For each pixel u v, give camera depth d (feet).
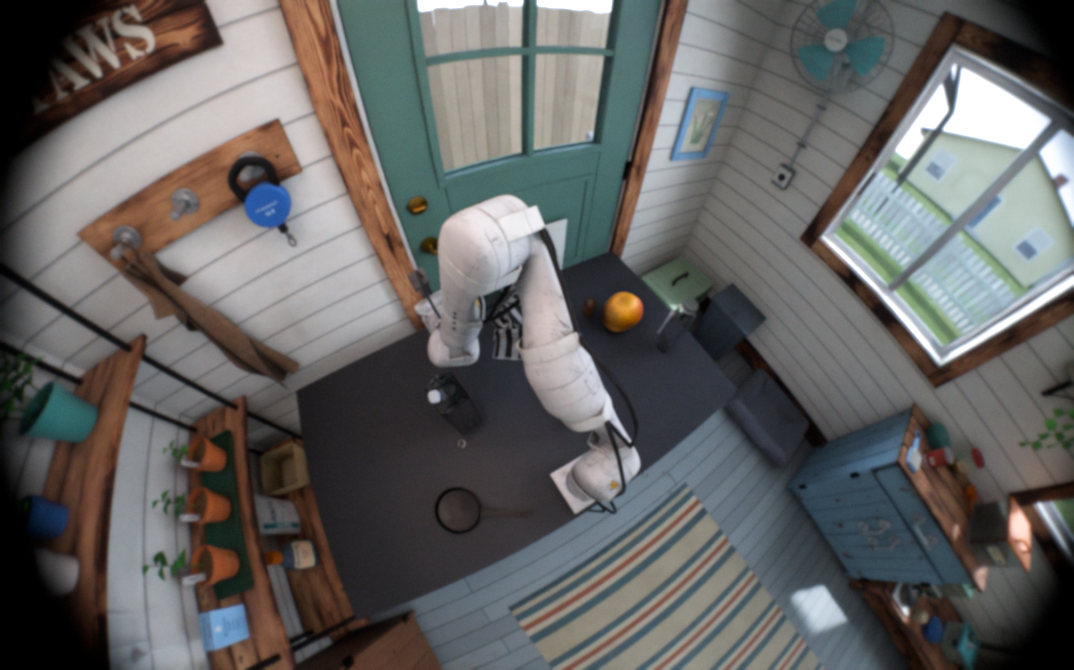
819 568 3.490
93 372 1.000
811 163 3.229
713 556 3.858
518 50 1.866
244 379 2.532
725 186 4.854
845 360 3.879
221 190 1.289
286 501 2.937
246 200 1.363
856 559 3.029
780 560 3.696
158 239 1.115
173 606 0.963
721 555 3.857
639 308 3.111
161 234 1.116
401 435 2.517
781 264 4.510
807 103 2.801
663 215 5.033
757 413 5.212
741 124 3.911
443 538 2.049
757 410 5.248
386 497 2.178
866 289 3.164
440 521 2.112
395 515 2.101
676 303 5.626
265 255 1.906
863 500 2.878
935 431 2.445
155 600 0.853
